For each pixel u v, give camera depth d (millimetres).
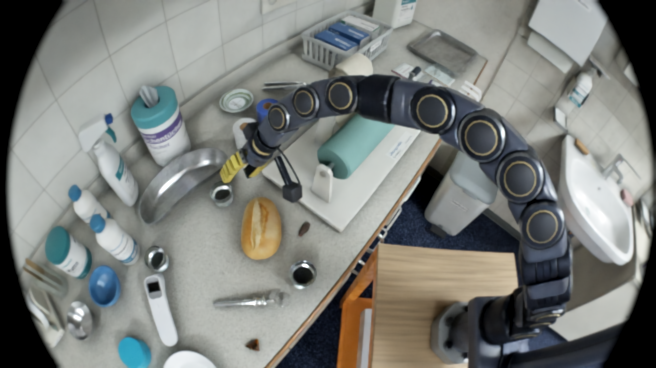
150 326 452
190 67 652
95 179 551
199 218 593
